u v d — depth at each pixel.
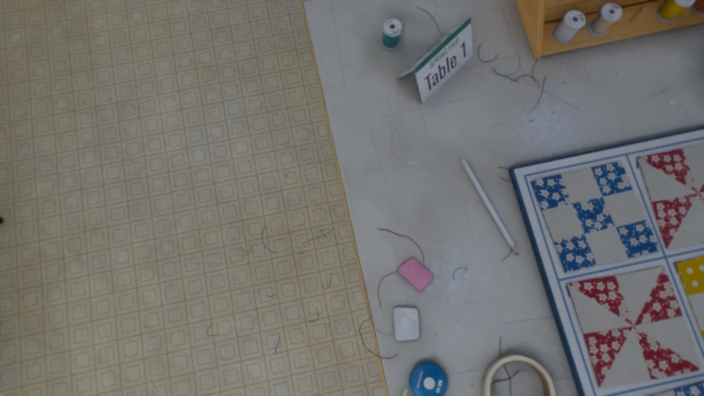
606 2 0.703
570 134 0.694
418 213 0.667
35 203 1.494
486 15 0.742
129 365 1.378
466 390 0.611
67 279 1.438
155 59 1.612
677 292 0.628
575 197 0.657
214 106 1.571
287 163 1.523
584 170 0.666
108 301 1.422
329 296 1.422
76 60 1.612
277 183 1.507
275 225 1.474
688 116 0.700
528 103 0.706
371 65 0.722
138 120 1.560
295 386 1.362
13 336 1.399
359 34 0.735
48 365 1.380
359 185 0.677
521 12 0.735
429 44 0.730
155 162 1.525
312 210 1.485
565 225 0.647
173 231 1.471
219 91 1.584
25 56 1.616
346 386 1.362
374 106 0.706
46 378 1.371
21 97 1.580
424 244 0.656
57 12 1.656
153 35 1.634
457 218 0.665
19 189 1.505
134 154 1.532
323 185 1.505
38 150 1.536
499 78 0.716
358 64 0.723
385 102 0.707
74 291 1.429
